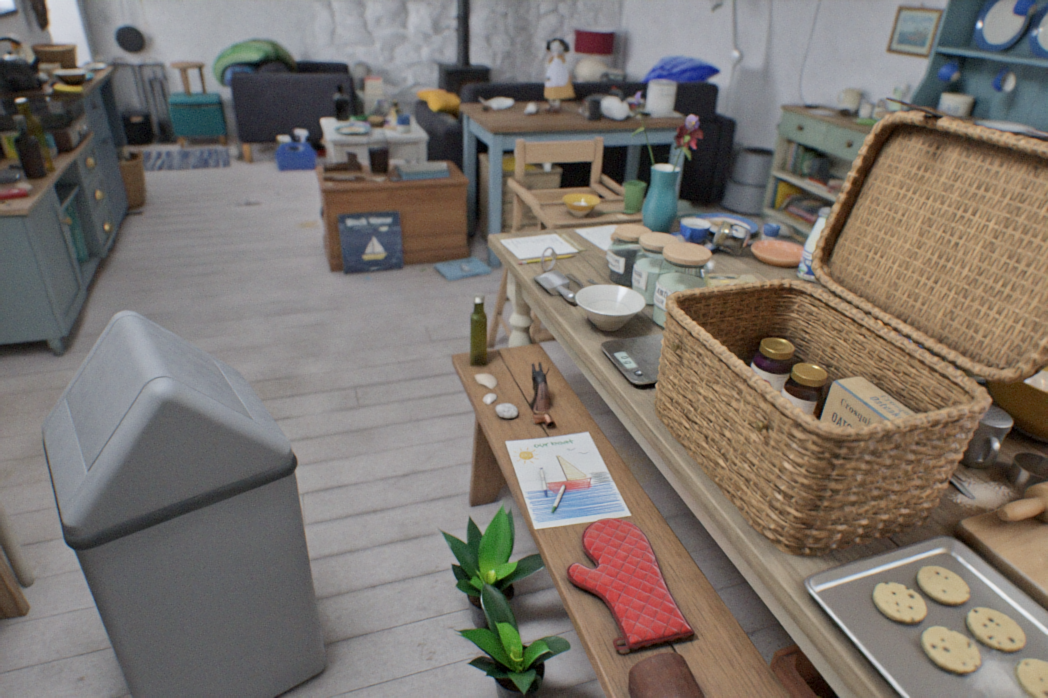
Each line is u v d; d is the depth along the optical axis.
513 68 6.672
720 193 4.803
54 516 1.986
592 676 1.611
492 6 6.336
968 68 3.465
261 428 1.230
